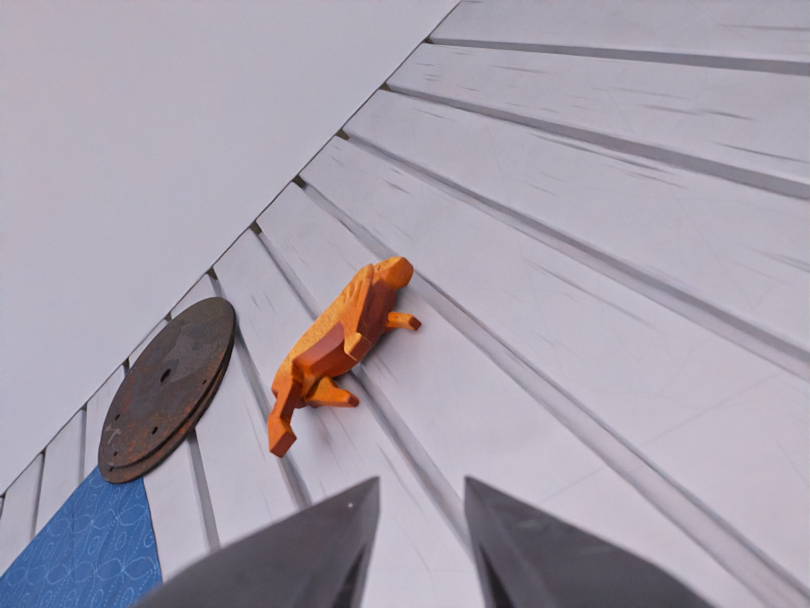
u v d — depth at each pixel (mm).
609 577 79
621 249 253
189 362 446
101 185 486
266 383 372
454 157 387
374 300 314
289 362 318
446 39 522
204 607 71
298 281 451
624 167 281
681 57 308
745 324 203
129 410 463
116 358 552
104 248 508
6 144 447
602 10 377
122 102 468
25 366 520
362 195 440
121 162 486
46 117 451
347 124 545
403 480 255
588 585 77
